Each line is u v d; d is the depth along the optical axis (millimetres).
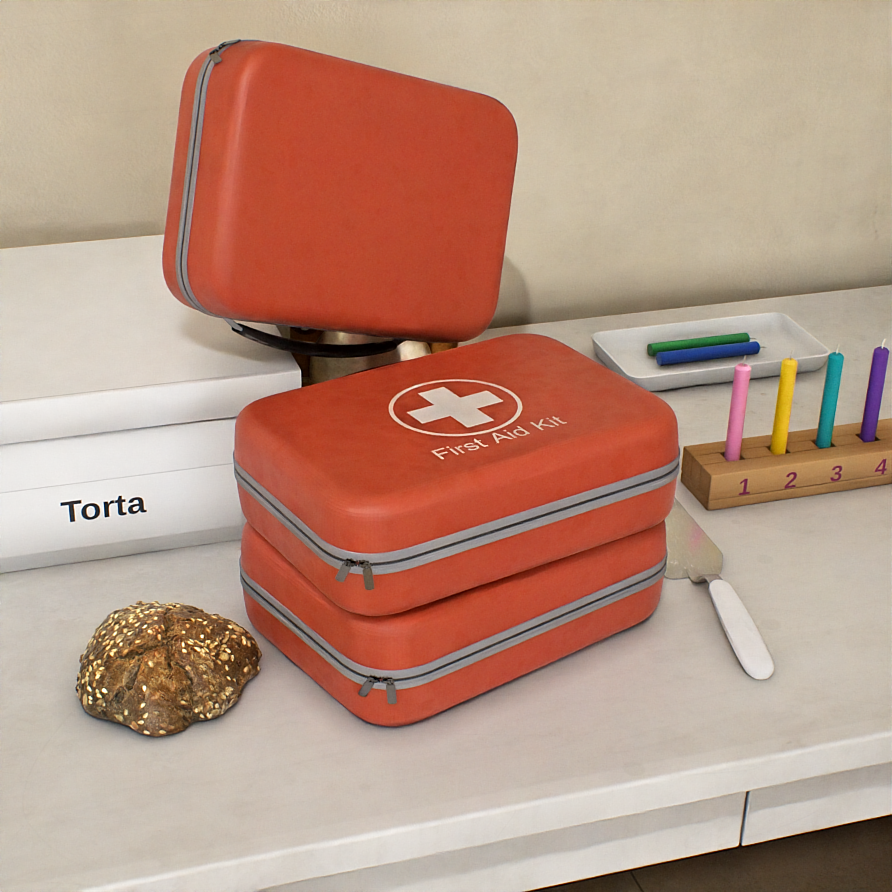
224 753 1006
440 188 1180
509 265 1579
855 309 1636
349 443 1018
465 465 989
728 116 1579
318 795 974
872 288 1685
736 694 1072
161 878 913
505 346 1150
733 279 1666
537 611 1051
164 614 1066
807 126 1611
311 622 1037
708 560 1208
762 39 1553
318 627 1031
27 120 1376
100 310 1255
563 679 1082
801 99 1595
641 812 1006
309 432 1032
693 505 1286
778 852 2038
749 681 1085
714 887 1981
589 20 1490
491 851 1038
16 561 1175
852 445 1313
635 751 1018
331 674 1034
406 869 1023
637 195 1588
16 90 1363
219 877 925
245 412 1063
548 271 1595
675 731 1036
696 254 1638
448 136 1178
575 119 1531
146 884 911
